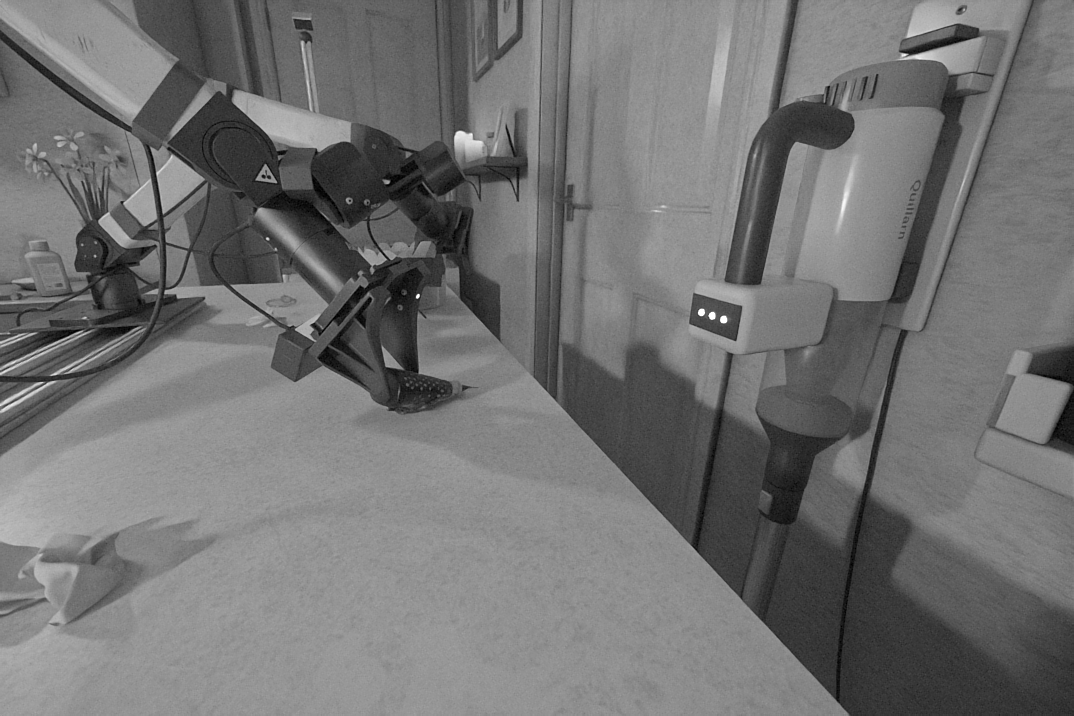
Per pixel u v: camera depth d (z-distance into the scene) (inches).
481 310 85.56
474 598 9.78
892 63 13.70
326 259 15.63
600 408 50.88
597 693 7.91
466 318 33.18
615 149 42.24
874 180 14.43
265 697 7.79
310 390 20.35
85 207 47.76
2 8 10.58
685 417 36.37
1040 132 14.00
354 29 80.96
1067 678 14.70
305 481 13.77
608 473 14.35
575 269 52.50
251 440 16.08
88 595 9.41
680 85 33.16
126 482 13.63
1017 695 15.96
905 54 16.75
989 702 16.75
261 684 8.00
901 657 19.56
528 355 60.38
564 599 9.78
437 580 10.23
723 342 15.34
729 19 28.64
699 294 16.19
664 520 12.25
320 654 8.54
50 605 9.50
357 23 80.83
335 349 15.71
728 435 27.95
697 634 9.02
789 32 21.26
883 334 18.89
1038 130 14.04
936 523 17.78
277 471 14.26
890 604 19.77
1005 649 16.14
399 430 16.89
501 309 72.65
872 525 20.15
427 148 26.17
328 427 17.06
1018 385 11.77
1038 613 15.21
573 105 48.78
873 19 18.03
